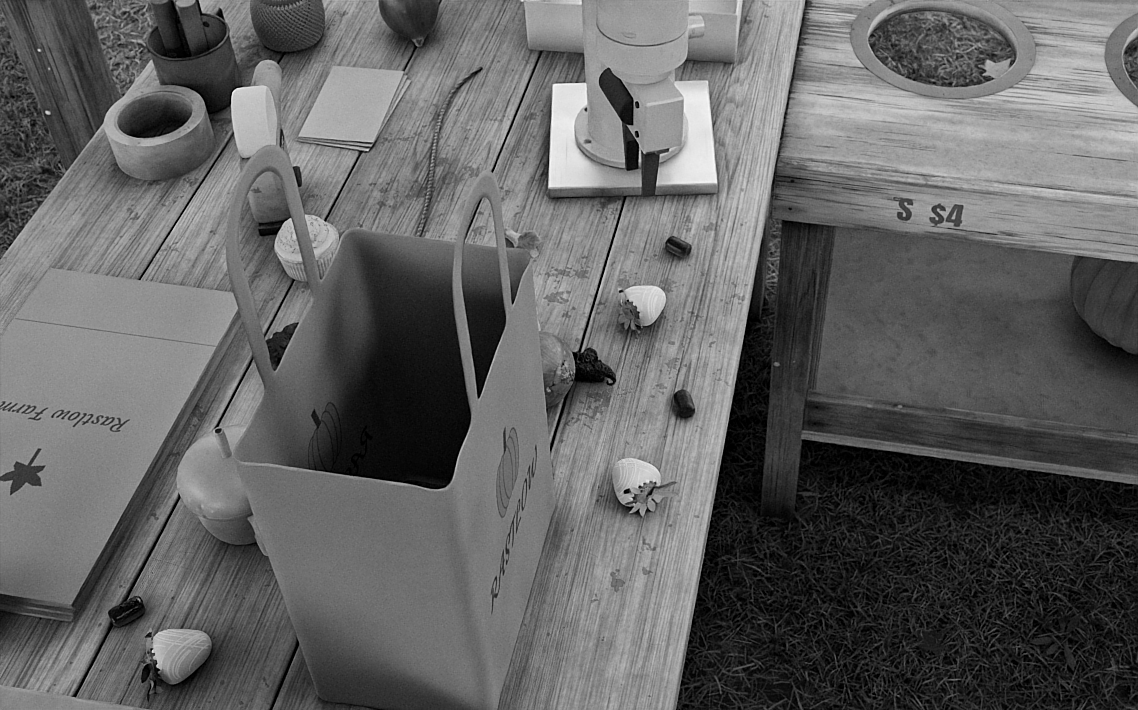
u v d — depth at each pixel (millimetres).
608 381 1276
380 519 858
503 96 1584
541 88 1596
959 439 1873
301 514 869
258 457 879
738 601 1957
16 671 1055
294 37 1612
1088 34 1763
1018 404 1916
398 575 900
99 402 1223
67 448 1186
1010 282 2089
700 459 1212
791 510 2042
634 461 1172
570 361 1224
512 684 1054
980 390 1933
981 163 1573
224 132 1528
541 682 1056
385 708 1032
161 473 1191
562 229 1424
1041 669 1891
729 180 1484
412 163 1496
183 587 1110
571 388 1269
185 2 1479
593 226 1428
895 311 2041
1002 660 1886
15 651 1067
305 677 1055
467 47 1652
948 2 1817
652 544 1148
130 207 1437
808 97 1657
